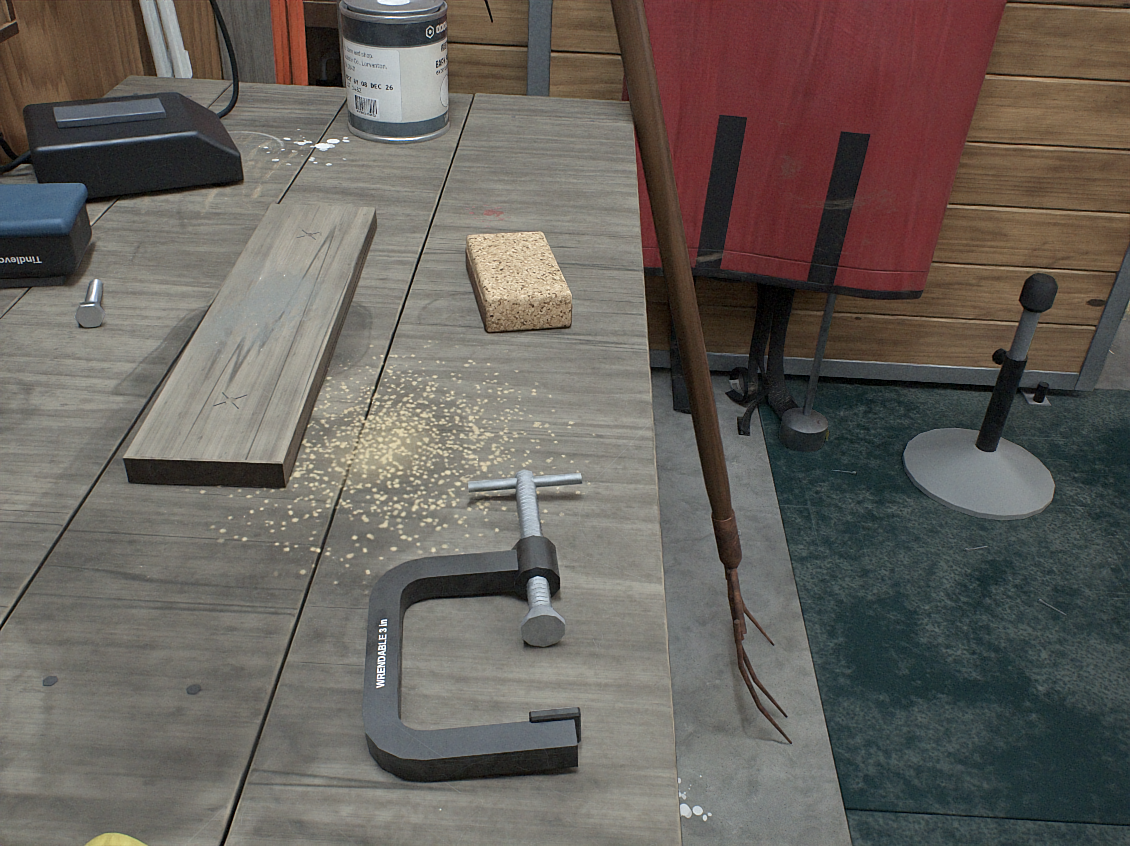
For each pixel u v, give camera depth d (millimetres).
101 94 1173
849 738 1585
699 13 1760
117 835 404
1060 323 2303
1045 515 2052
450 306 780
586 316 775
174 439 596
